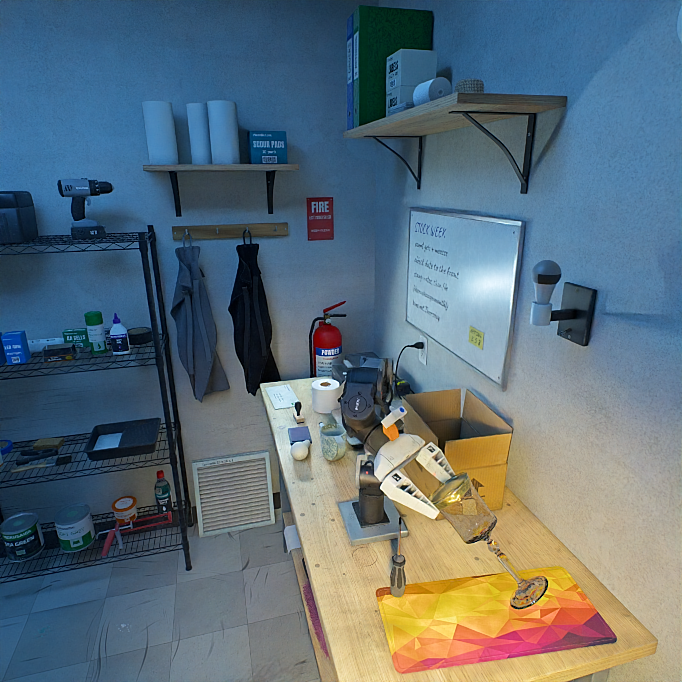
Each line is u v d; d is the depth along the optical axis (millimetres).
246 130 2076
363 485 1219
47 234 2004
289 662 1848
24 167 1910
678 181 825
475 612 1012
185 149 2038
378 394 918
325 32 2038
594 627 975
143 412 2348
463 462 1241
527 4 1152
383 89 1622
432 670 896
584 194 1034
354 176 2257
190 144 1945
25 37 1785
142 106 1831
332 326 2351
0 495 2293
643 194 894
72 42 1826
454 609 1019
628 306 950
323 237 2305
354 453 1608
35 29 1785
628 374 965
